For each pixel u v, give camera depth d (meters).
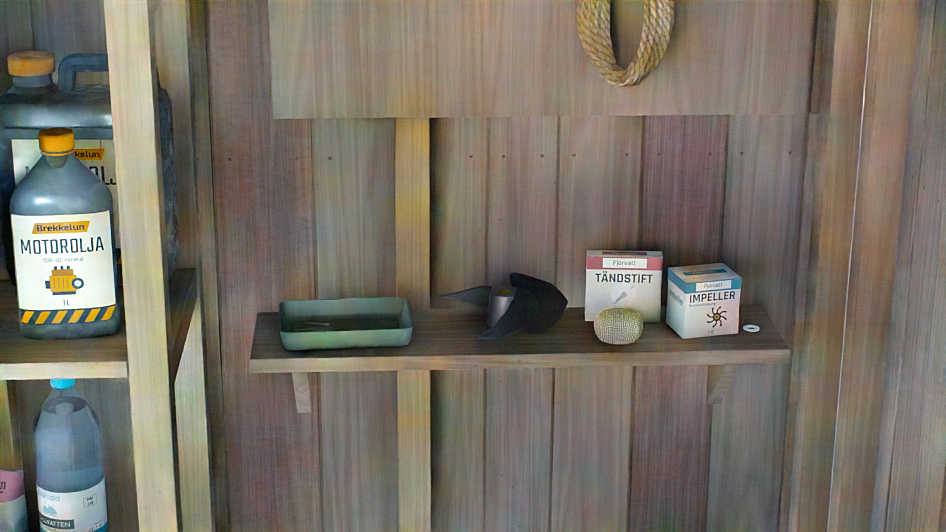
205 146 2.256
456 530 2.467
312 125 2.265
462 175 2.290
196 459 2.301
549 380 2.398
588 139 2.287
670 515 2.481
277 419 2.392
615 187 2.311
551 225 2.322
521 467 2.440
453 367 2.147
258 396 2.379
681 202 2.323
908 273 2.219
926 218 2.147
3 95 2.024
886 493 2.327
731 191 2.323
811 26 2.189
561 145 2.287
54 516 2.232
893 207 2.245
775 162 2.313
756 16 2.180
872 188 2.234
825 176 2.273
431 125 2.265
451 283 2.341
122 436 2.387
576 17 2.166
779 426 2.446
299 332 2.137
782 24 2.186
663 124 2.285
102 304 1.908
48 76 2.020
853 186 2.280
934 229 2.117
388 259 2.324
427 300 2.296
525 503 2.460
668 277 2.231
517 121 2.270
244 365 2.362
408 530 2.409
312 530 2.453
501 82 2.188
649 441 2.440
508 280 2.344
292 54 2.159
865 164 2.237
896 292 2.269
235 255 2.308
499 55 2.176
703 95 2.210
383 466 2.427
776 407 2.436
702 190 2.319
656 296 2.242
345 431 2.405
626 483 2.461
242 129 2.251
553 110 2.205
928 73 2.130
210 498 2.323
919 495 2.187
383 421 2.403
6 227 2.042
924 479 2.166
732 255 2.354
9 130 1.997
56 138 1.846
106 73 2.216
